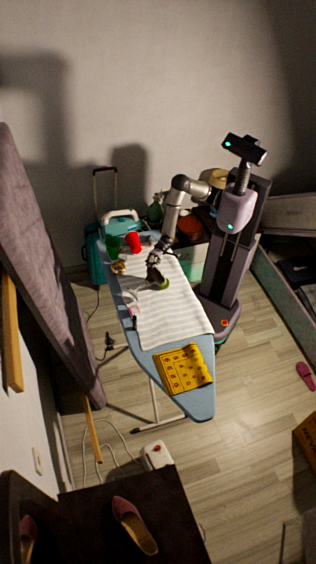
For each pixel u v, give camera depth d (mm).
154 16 1706
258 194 1809
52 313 1359
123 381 2305
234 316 2440
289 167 2861
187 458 1971
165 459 1740
